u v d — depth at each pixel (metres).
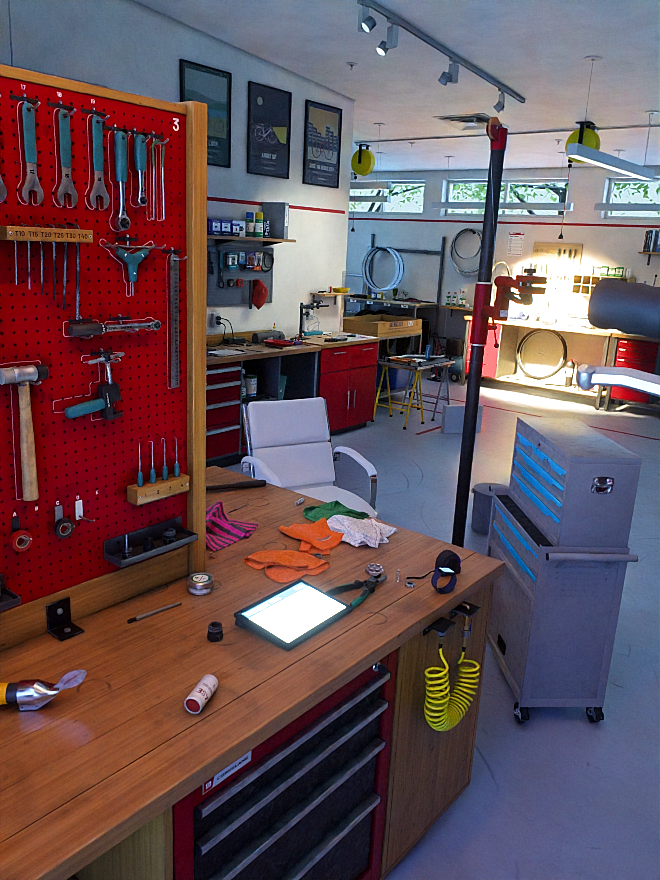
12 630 1.612
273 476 3.541
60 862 1.076
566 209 8.198
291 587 1.895
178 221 1.743
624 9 4.233
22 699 1.392
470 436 3.595
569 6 4.270
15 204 1.431
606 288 0.469
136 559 1.762
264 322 6.511
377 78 6.078
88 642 1.651
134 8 4.926
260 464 3.648
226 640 1.687
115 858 1.401
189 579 1.900
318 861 1.733
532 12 4.410
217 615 1.796
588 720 2.863
